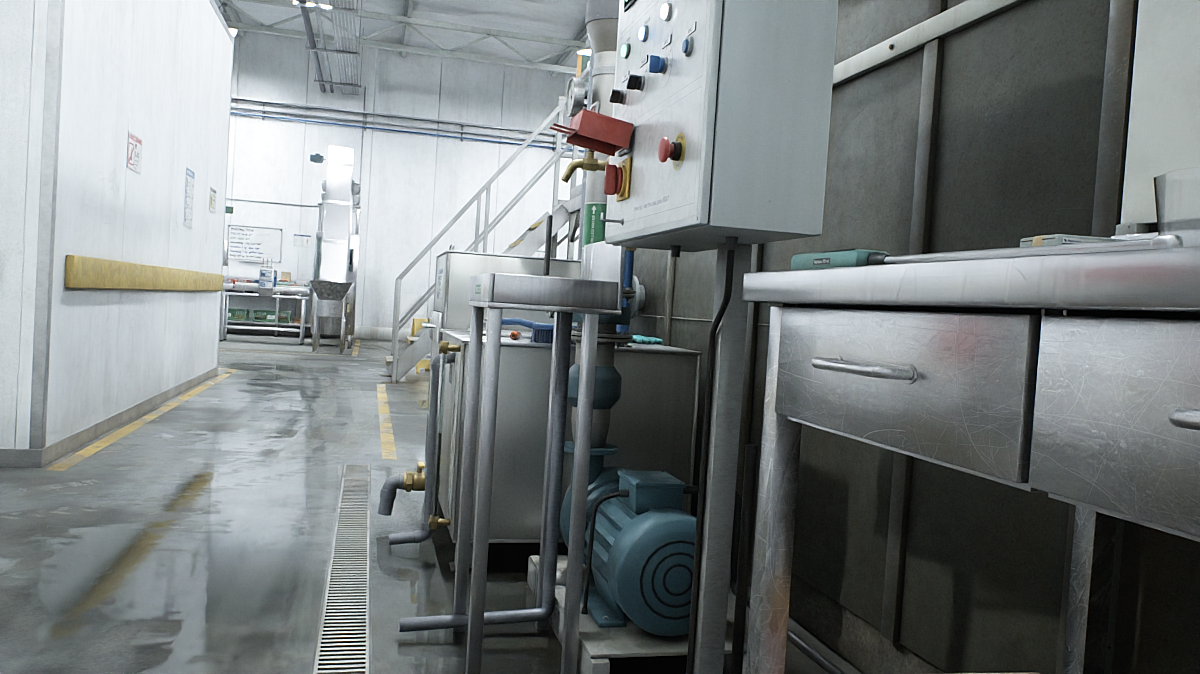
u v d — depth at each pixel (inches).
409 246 653.22
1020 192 66.33
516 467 108.20
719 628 64.18
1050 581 61.42
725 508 63.86
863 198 87.63
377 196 645.99
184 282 253.26
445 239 659.39
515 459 108.12
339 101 636.48
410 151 650.23
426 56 649.86
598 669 75.53
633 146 66.04
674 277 140.94
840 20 93.96
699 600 64.44
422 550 116.76
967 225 72.05
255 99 617.18
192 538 115.54
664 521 79.10
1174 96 51.89
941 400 32.49
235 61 618.35
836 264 42.07
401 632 87.82
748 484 65.74
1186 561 51.45
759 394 108.29
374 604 95.26
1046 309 28.70
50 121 149.79
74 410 168.17
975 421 30.62
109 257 185.14
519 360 107.67
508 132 667.12
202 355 296.13
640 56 65.52
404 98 647.43
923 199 76.80
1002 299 28.38
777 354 46.37
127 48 189.77
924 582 74.98
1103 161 57.98
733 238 57.77
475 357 88.05
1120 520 54.09
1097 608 51.80
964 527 70.42
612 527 86.36
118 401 197.95
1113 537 51.84
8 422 150.42
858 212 88.39
